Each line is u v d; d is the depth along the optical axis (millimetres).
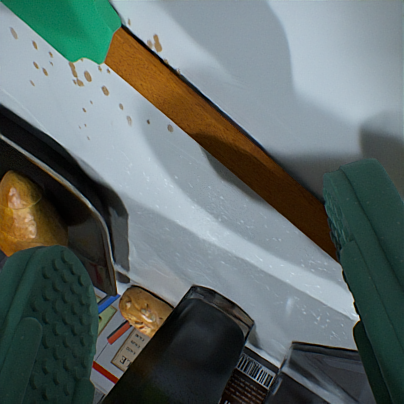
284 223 180
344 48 102
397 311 59
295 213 159
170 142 182
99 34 139
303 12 101
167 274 344
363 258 68
